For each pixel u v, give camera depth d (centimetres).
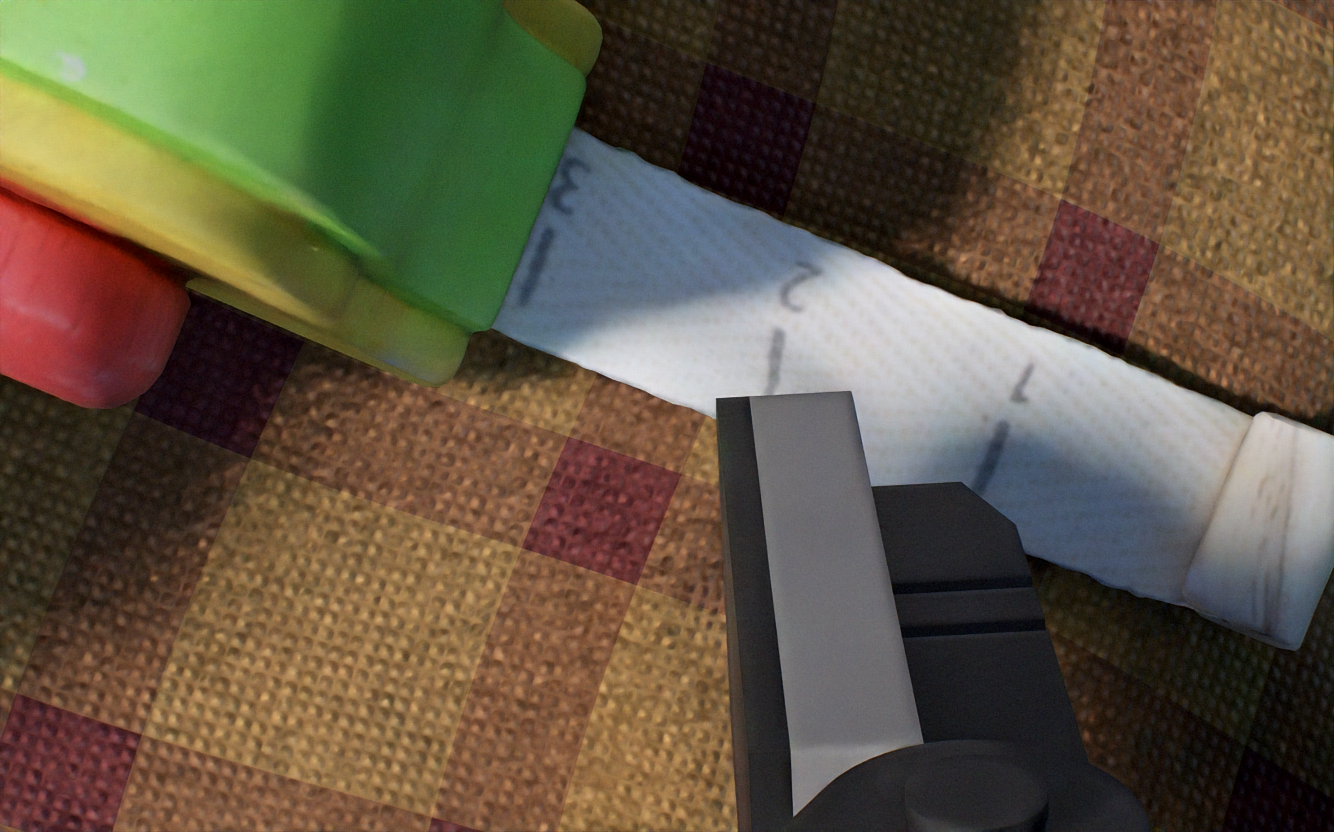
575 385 26.3
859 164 27.0
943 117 27.2
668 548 26.5
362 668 26.0
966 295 27.3
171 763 25.6
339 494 25.8
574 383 26.3
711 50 26.5
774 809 10.4
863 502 12.3
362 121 20.1
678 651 26.6
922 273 27.2
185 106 19.0
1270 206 28.1
